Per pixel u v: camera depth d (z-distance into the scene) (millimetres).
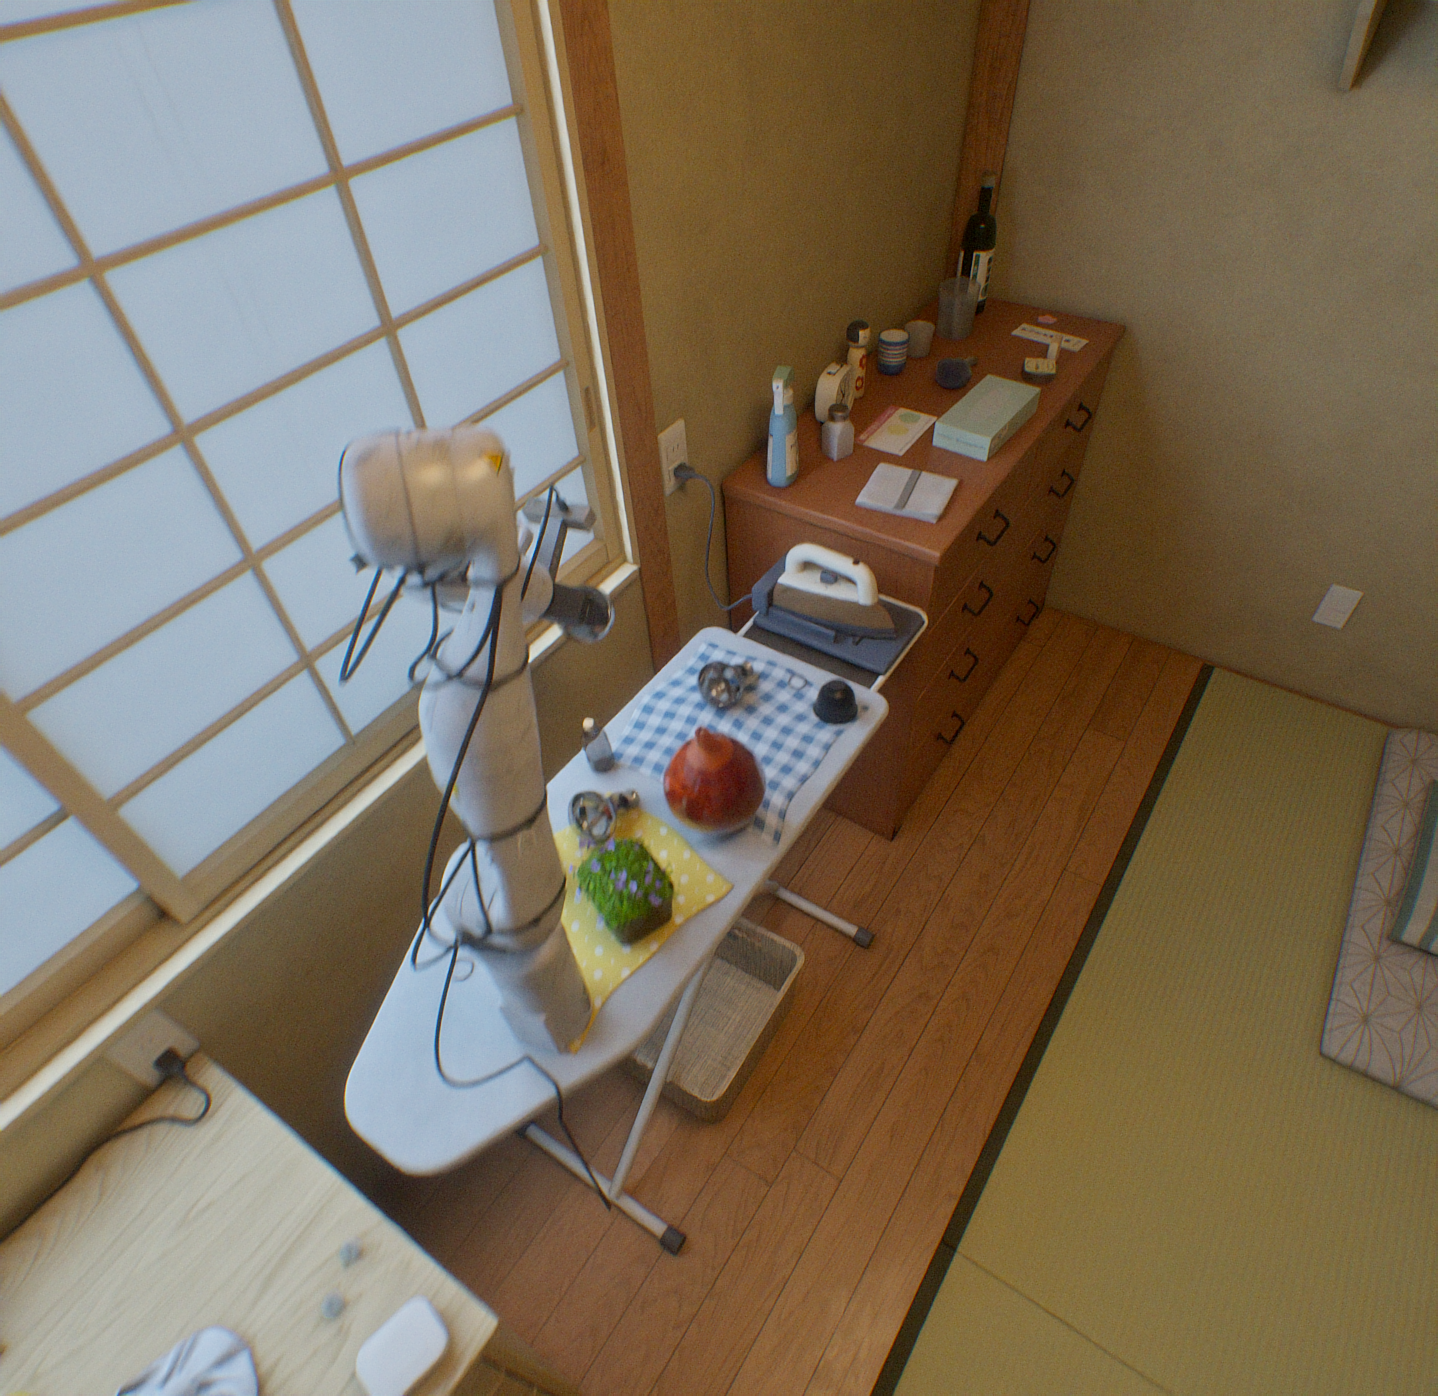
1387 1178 1635
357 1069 1057
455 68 983
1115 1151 1687
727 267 1475
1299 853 2106
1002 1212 1627
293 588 1074
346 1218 1020
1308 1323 1495
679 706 1431
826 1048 1848
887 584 1649
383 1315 955
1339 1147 1674
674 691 1454
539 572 1038
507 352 1208
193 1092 1127
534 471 1346
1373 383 1895
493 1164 1725
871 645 1517
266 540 1019
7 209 714
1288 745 2326
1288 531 2190
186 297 848
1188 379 2095
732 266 1486
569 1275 1592
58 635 872
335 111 895
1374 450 1974
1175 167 1846
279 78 841
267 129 849
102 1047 1027
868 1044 1850
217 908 1127
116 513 872
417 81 953
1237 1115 1720
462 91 1001
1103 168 1918
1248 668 2491
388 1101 1030
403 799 1328
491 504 585
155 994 1061
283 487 1011
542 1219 1656
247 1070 1275
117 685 940
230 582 1002
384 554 584
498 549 606
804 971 1967
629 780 1334
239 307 892
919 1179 1671
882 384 1934
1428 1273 1535
